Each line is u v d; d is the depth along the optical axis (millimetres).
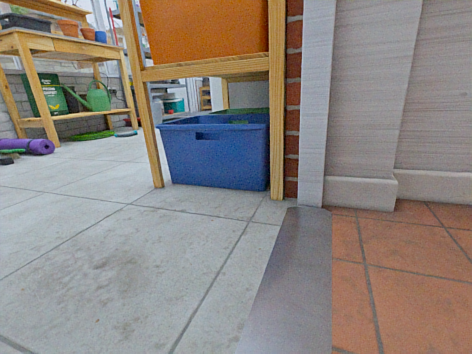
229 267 504
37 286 485
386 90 597
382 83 595
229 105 1540
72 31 2013
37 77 1769
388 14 547
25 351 361
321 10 539
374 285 437
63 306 434
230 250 559
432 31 603
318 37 559
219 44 735
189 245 586
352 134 659
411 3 527
